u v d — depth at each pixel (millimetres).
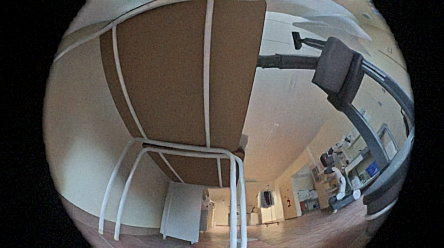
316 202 4963
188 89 400
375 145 240
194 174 900
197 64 340
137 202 570
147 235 485
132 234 332
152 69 338
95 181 243
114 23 158
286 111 2941
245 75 365
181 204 948
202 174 888
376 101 1053
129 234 302
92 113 283
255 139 3704
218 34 278
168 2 177
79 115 193
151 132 562
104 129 377
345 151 2099
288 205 4085
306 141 3832
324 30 556
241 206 433
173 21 237
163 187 1082
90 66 207
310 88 2431
